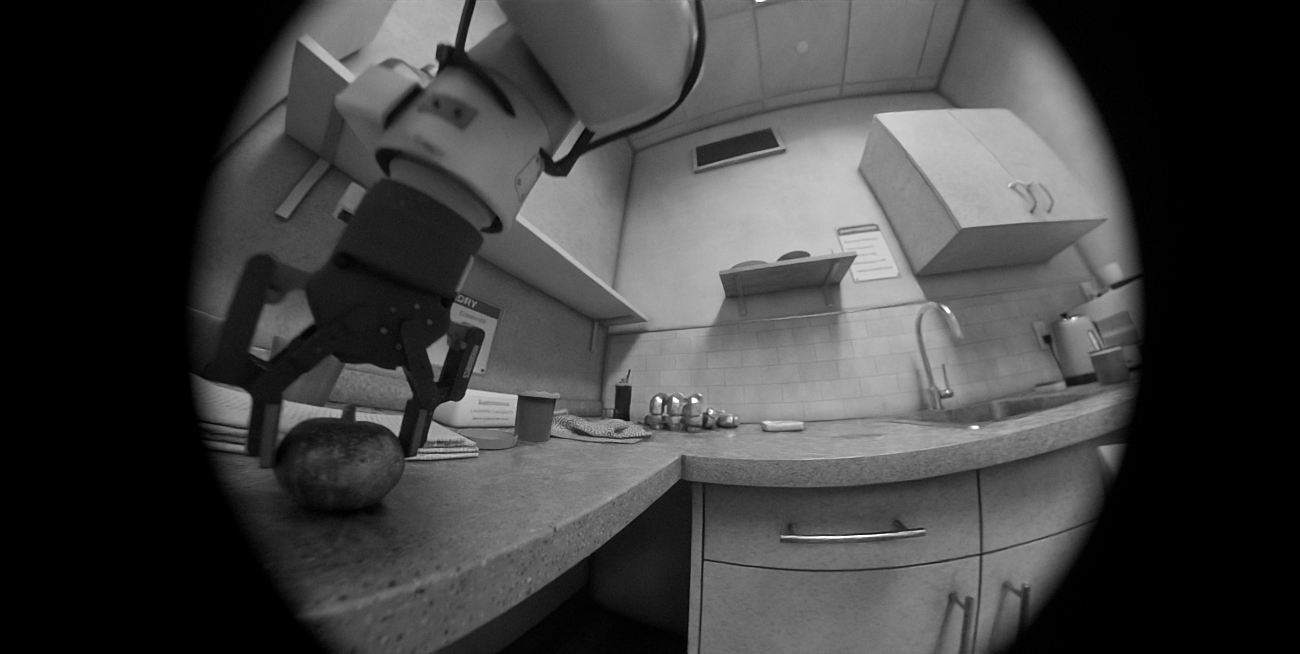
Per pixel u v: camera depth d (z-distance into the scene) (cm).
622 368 113.5
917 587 16.8
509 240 56.4
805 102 137.6
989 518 16.0
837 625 18.7
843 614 19.2
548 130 13.5
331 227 27.8
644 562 74.6
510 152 11.4
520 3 6.3
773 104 142.8
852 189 101.9
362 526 6.0
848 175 105.4
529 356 76.8
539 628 49.4
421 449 17.1
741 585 26.1
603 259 128.7
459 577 6.0
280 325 19.7
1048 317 45.7
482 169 10.3
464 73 8.7
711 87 136.5
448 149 8.7
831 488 27.6
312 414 12.8
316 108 16.3
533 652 42.9
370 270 8.3
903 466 22.3
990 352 55.3
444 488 12.9
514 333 72.3
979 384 54.4
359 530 5.6
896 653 13.3
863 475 24.0
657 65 9.9
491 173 10.8
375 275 8.7
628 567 75.5
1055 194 34.2
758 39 104.1
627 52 8.9
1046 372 41.9
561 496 16.1
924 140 62.5
